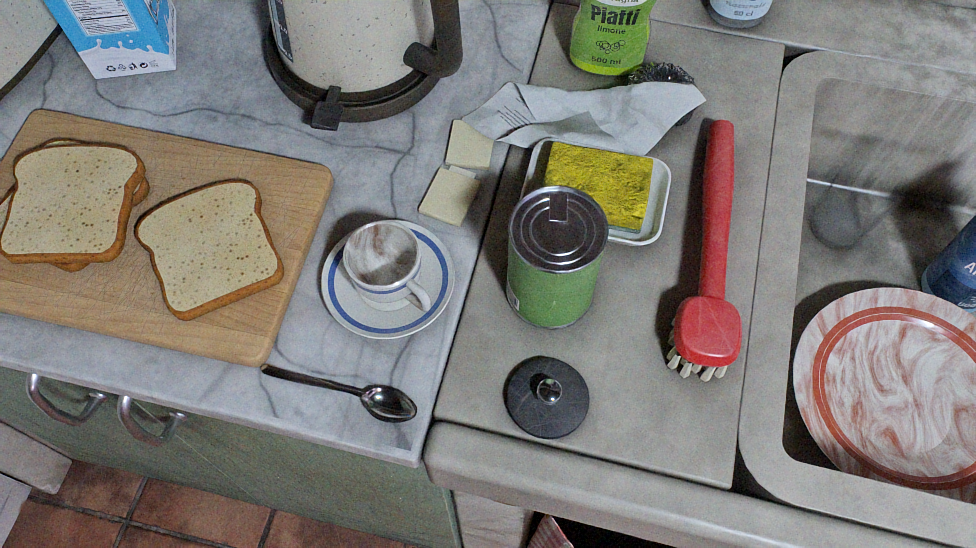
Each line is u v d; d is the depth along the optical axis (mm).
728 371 694
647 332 710
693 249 746
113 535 1490
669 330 711
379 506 1116
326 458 917
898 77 832
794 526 638
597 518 679
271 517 1506
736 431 671
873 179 955
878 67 838
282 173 762
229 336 690
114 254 703
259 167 765
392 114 809
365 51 745
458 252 745
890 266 928
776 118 811
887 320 865
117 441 1170
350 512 1229
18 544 1484
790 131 803
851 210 961
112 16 766
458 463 661
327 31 723
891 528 638
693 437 669
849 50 848
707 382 689
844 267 928
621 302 722
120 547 1481
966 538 634
